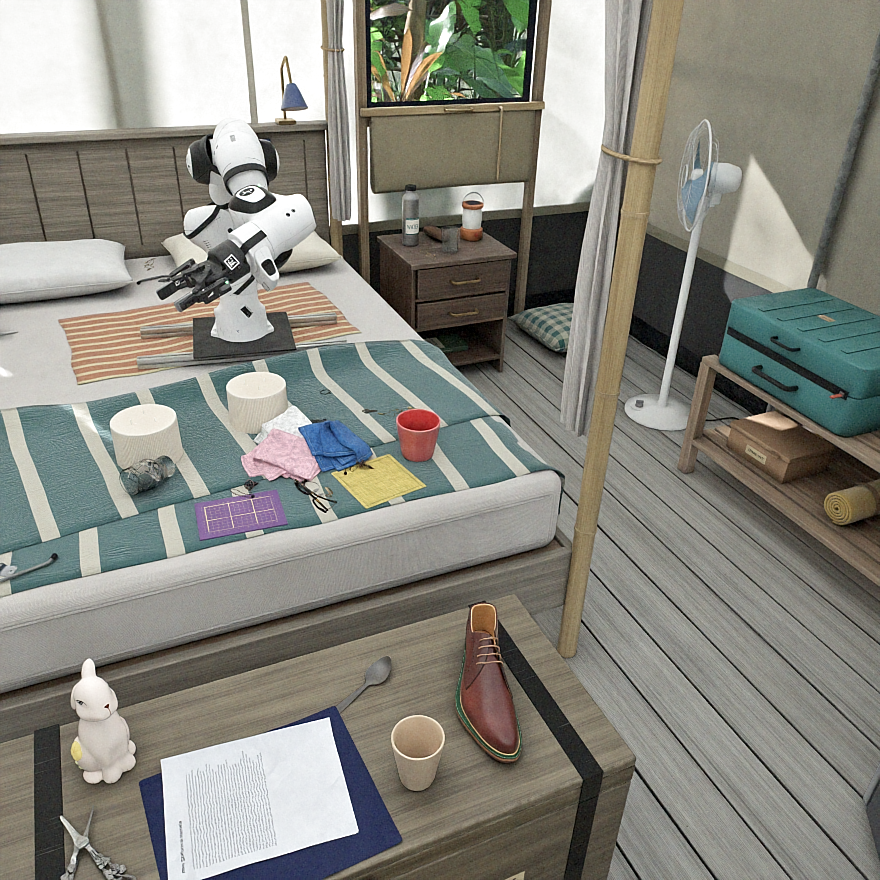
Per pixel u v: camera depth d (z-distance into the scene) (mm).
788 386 2370
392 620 1826
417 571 1826
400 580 1820
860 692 2065
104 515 1688
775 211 2991
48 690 1554
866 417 2255
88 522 1666
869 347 2272
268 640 1700
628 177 1497
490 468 1894
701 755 1885
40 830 1201
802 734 1948
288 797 1260
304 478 1818
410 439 1862
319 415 2081
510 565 1917
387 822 1231
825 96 2704
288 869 1163
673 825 1730
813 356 2301
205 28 2929
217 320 2371
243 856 1174
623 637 2207
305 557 1669
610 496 2788
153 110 2995
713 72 3131
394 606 1806
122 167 2946
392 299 3434
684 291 3021
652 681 2075
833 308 2525
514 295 4071
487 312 3383
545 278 4093
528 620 1617
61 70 2814
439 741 1263
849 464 2735
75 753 1245
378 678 1473
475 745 1357
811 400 2337
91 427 1991
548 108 3642
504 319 3458
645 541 2577
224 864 1164
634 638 2205
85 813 1229
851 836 1721
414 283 3192
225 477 1823
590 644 2181
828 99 2696
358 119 3257
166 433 1817
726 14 3024
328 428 1906
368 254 3566
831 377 2257
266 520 1688
